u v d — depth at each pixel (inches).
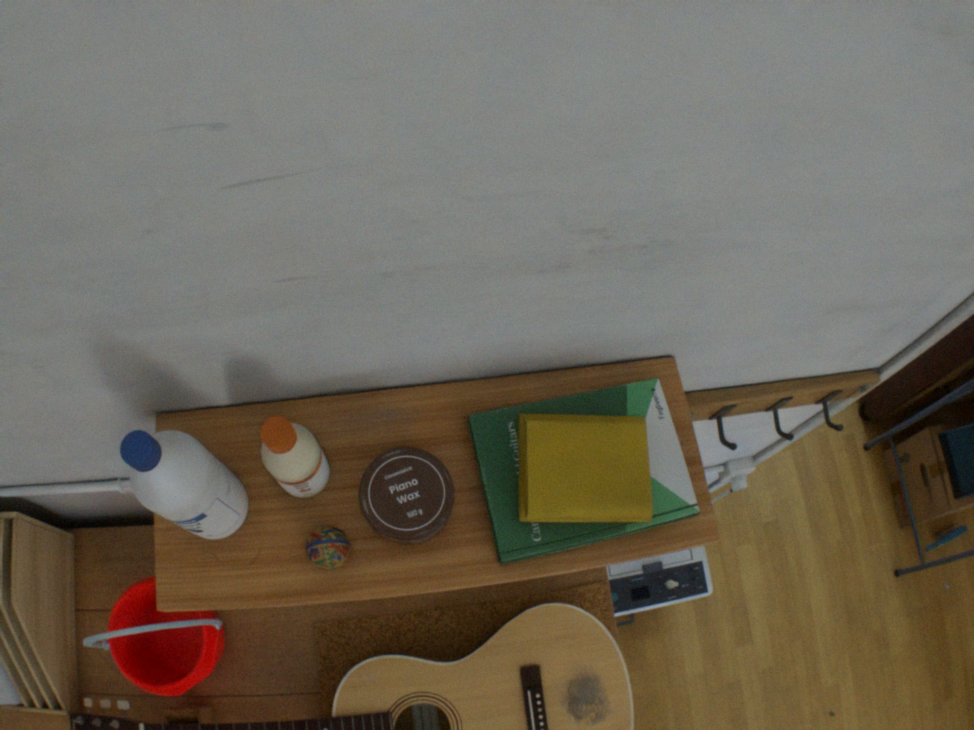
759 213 17.73
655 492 24.01
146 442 17.32
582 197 16.42
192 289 18.09
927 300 25.30
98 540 41.53
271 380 24.67
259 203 15.09
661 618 72.31
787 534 76.13
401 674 35.07
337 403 26.25
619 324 23.86
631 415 25.31
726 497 78.45
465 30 11.13
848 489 78.38
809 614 71.53
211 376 23.65
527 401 26.32
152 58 10.54
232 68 11.19
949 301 25.76
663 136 14.37
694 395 32.09
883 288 23.52
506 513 23.73
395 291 19.79
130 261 16.33
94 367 21.66
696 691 68.32
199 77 11.23
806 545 75.39
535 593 40.59
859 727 64.43
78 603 39.57
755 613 72.02
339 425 25.87
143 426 27.52
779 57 11.93
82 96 10.94
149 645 37.91
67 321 18.53
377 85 12.20
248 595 23.04
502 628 36.22
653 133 14.26
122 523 45.64
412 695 34.56
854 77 12.37
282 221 15.88
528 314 22.26
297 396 26.44
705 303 23.03
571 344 25.02
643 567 56.41
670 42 11.62
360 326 21.58
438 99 12.76
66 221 14.29
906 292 24.17
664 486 24.10
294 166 14.08
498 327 22.90
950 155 15.06
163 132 12.37
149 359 21.71
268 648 38.94
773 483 79.07
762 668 69.01
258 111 12.36
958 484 66.01
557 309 22.16
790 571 74.06
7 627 33.37
